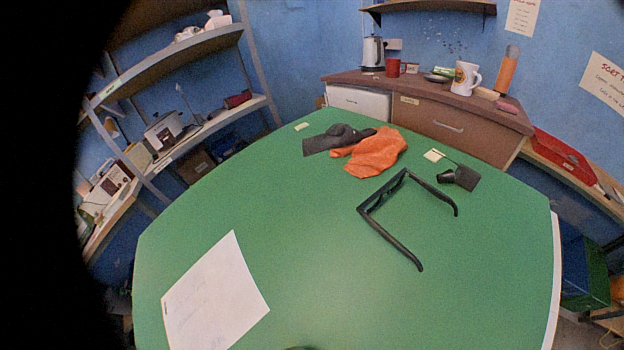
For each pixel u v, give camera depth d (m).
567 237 0.629
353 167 0.379
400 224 0.271
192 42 0.250
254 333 0.127
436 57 0.757
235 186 0.339
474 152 0.507
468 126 0.467
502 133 0.396
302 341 0.134
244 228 0.254
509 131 0.376
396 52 0.888
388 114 0.683
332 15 0.916
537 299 0.141
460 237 0.246
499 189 0.321
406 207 0.297
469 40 0.575
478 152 0.496
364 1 0.714
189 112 0.613
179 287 0.131
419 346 0.134
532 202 0.285
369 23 0.829
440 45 0.692
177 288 0.128
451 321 0.153
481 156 0.495
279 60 1.001
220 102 0.789
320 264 0.219
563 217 0.661
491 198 0.303
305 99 1.432
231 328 0.121
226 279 0.176
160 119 0.321
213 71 0.630
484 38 0.518
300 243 0.243
